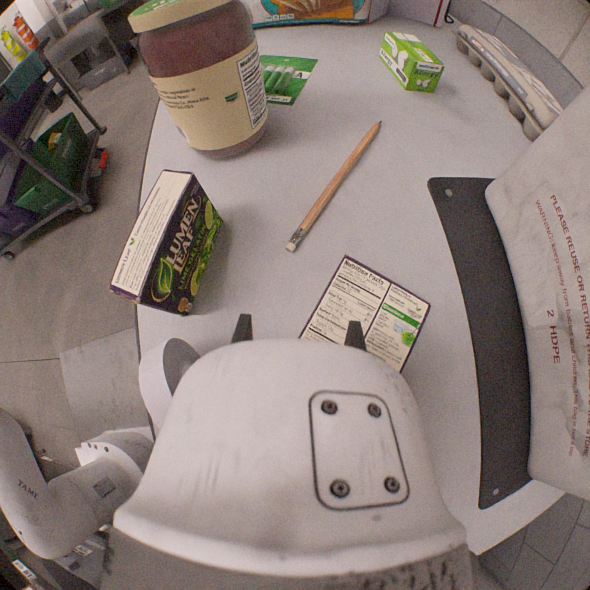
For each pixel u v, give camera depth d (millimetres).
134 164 1295
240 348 66
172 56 105
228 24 98
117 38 1366
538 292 161
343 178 216
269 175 223
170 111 162
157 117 248
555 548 179
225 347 70
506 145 234
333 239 210
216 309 201
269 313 200
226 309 201
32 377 1050
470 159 227
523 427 169
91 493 169
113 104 1470
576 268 114
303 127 234
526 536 328
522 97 202
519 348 184
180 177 143
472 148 230
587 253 101
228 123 178
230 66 129
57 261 1192
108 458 249
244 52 126
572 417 112
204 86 135
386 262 205
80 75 1355
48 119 1589
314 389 53
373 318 168
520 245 176
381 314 169
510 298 193
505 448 166
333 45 273
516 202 168
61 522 102
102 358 357
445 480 168
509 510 152
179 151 234
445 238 209
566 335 128
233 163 227
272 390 52
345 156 226
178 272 165
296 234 203
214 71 126
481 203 211
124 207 1235
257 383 54
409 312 169
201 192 162
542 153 118
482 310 192
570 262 120
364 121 236
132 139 1345
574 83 159
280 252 209
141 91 1472
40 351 1084
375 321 168
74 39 811
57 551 70
